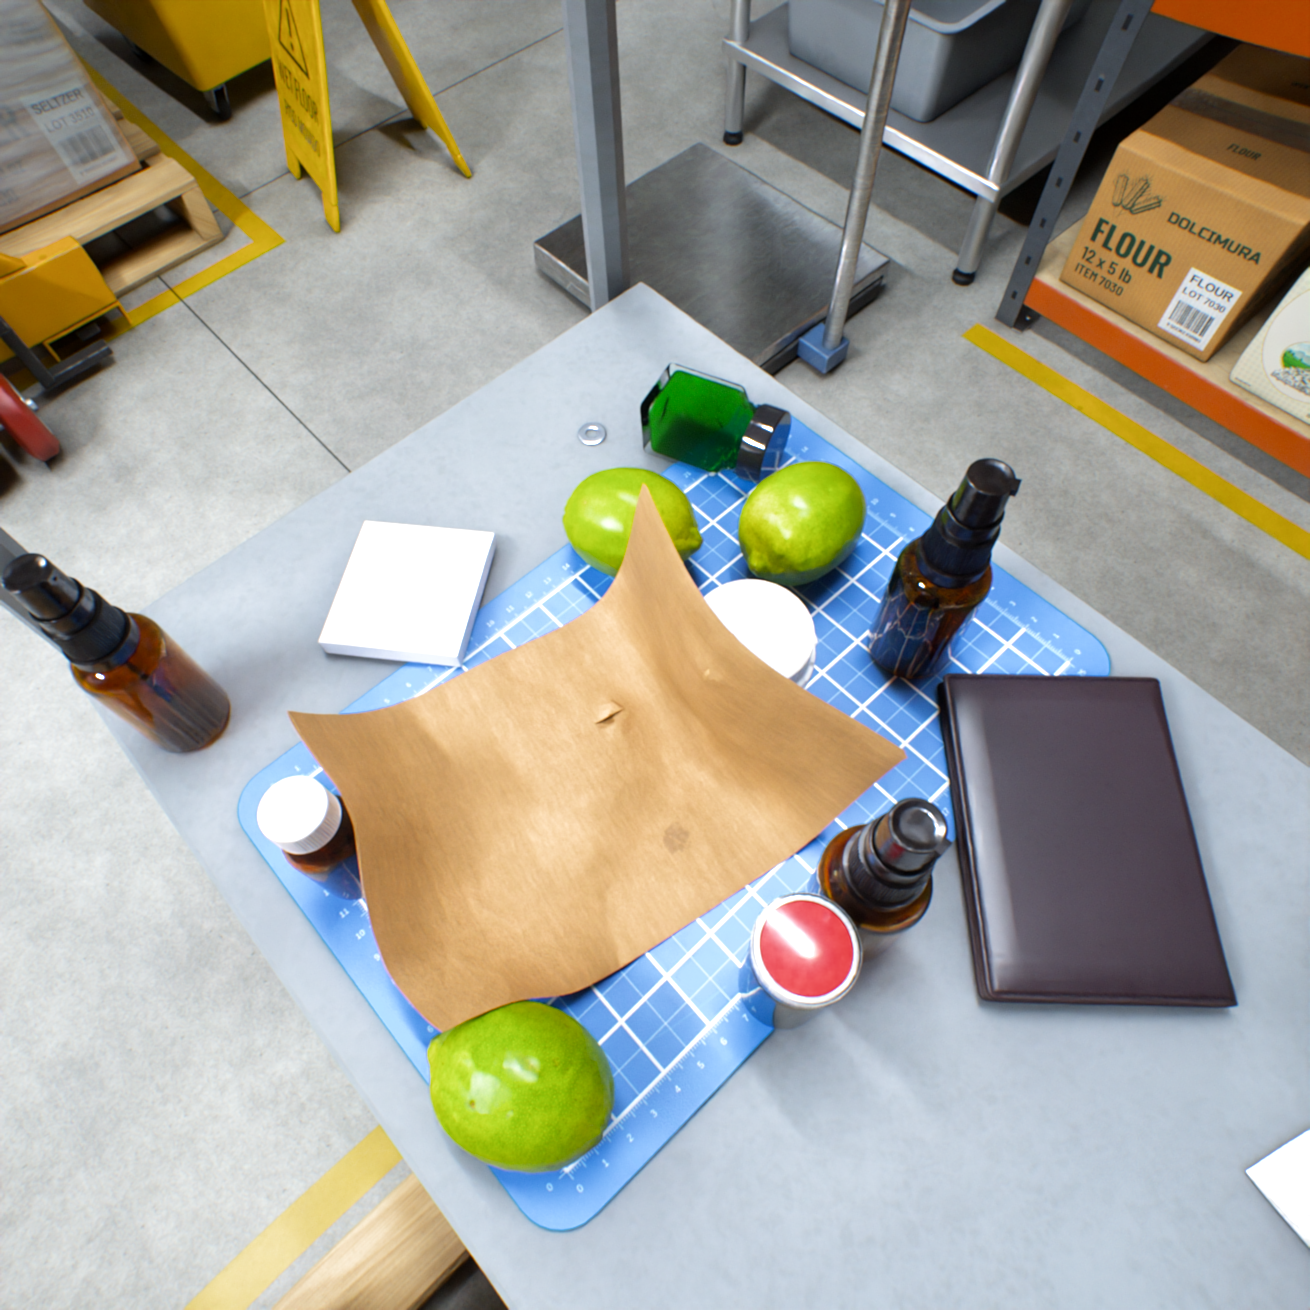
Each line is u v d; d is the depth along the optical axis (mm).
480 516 496
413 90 1864
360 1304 911
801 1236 335
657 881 391
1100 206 1456
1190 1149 345
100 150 1730
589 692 428
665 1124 352
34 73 1609
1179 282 1438
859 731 337
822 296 1657
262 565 485
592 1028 369
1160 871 378
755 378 537
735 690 359
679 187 1815
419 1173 350
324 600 473
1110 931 367
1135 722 408
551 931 377
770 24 1836
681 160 1856
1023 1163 344
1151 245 1434
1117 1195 338
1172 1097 353
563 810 399
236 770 430
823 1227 336
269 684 451
